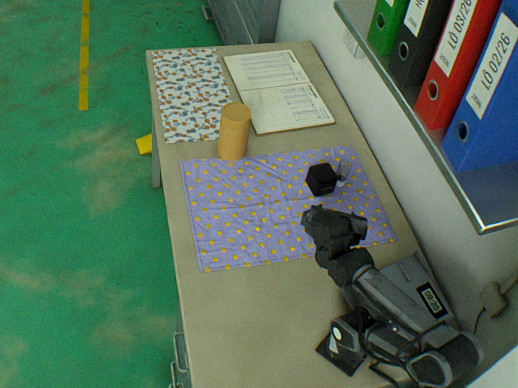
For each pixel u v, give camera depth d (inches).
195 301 43.18
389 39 36.83
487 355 35.30
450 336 26.06
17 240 80.24
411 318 28.39
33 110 106.37
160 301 71.89
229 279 45.00
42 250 78.88
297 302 42.73
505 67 23.63
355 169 55.67
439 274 43.90
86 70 117.62
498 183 26.99
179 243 48.37
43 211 85.34
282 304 42.65
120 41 127.11
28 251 78.60
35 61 120.23
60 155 96.18
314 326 40.65
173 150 58.63
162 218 84.61
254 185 54.24
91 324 68.57
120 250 79.32
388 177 55.05
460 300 40.07
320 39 74.32
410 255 43.12
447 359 24.60
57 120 104.04
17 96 109.92
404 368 27.22
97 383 61.14
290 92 66.23
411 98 33.63
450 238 42.60
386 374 36.25
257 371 37.51
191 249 47.79
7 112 105.70
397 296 30.65
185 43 126.53
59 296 72.19
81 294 72.62
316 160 57.01
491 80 24.82
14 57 121.43
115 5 141.07
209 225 50.03
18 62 119.84
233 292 43.86
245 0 106.74
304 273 45.21
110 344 66.05
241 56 72.80
